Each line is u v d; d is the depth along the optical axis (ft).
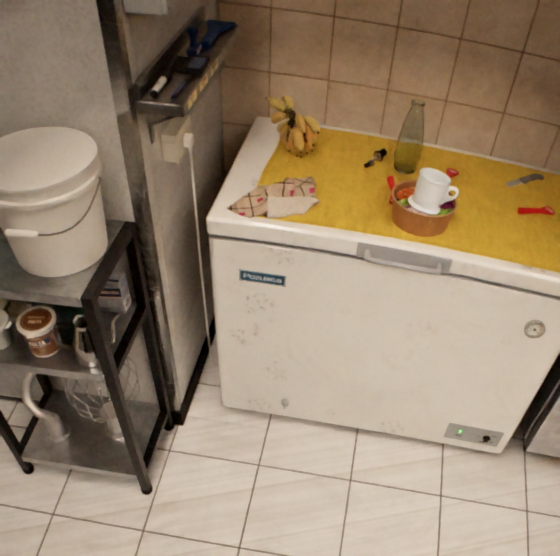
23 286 4.267
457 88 5.626
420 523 6.965
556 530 7.100
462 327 5.660
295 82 5.803
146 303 5.475
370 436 7.514
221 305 5.839
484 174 5.754
